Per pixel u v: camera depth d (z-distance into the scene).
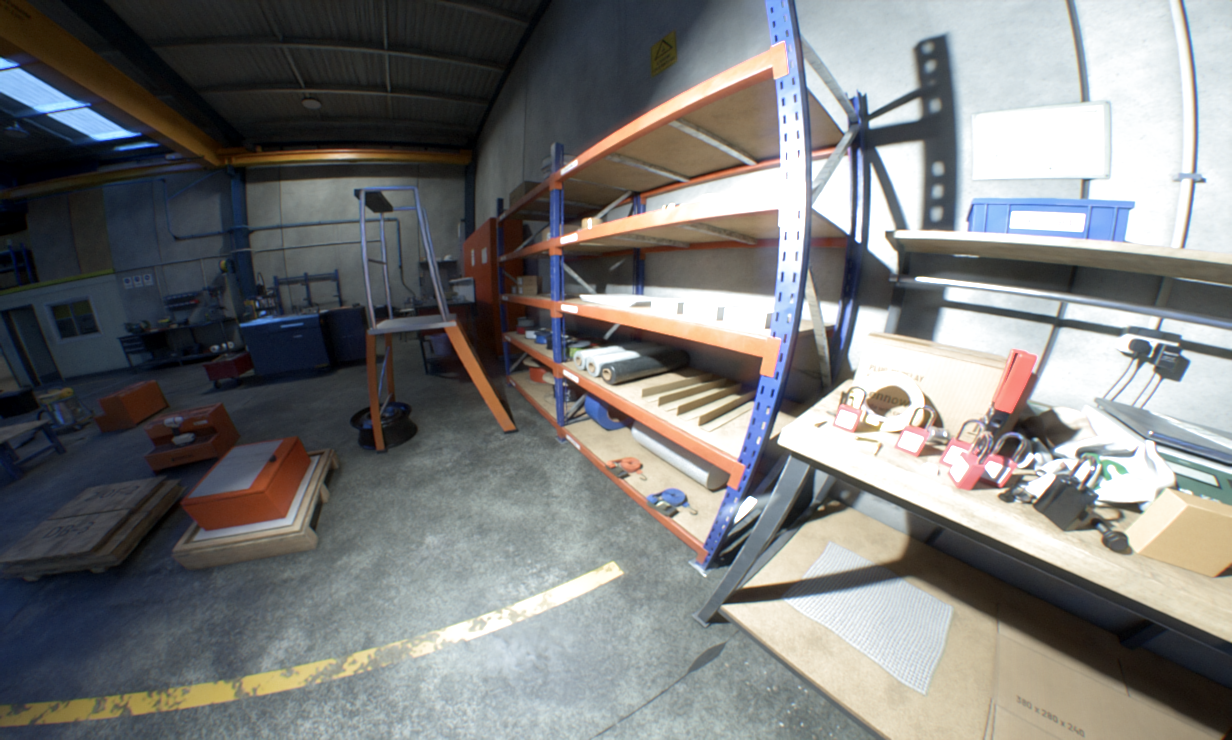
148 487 0.643
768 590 0.613
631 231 0.924
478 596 0.751
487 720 0.365
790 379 1.102
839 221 0.796
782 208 0.487
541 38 2.137
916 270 0.632
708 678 0.478
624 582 0.840
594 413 1.636
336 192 4.364
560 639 0.621
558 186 1.294
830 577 0.609
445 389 2.652
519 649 0.578
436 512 1.137
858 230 0.746
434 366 3.382
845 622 0.459
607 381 1.302
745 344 0.647
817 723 0.299
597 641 0.617
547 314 3.163
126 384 2.054
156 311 2.890
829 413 0.446
